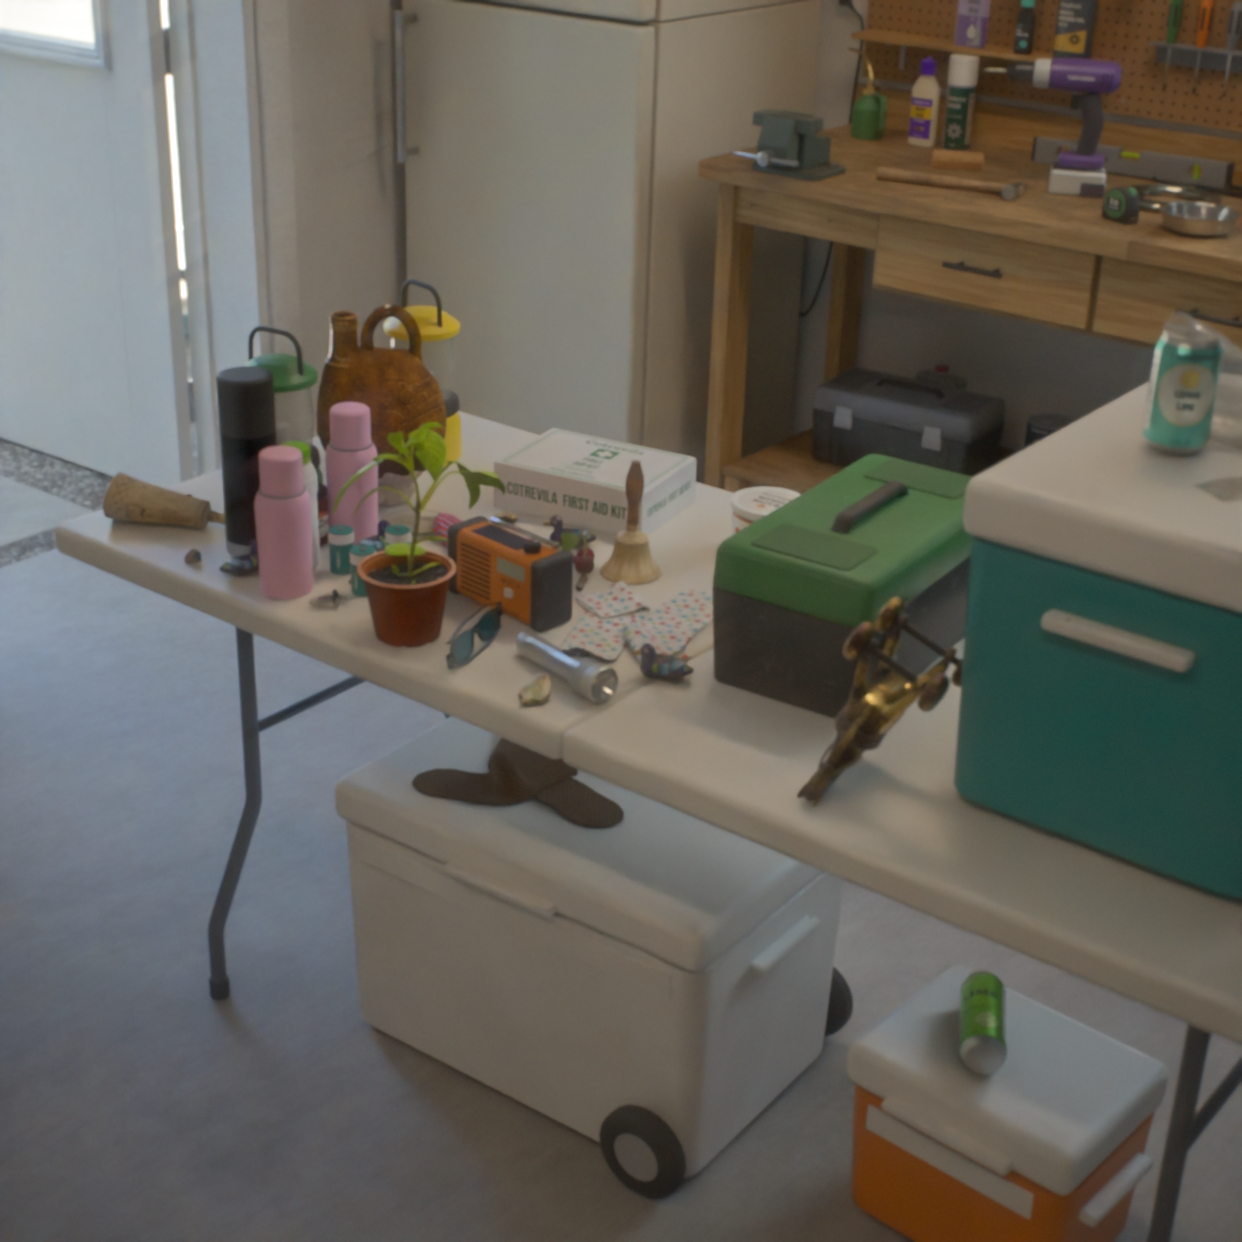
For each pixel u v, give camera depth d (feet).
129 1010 9.434
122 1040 9.219
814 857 6.502
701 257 14.516
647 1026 8.121
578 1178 8.441
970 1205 7.777
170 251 14.661
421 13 14.352
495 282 14.759
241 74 13.709
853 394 14.415
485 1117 8.791
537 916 8.287
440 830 8.476
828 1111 8.902
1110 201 12.224
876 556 7.152
